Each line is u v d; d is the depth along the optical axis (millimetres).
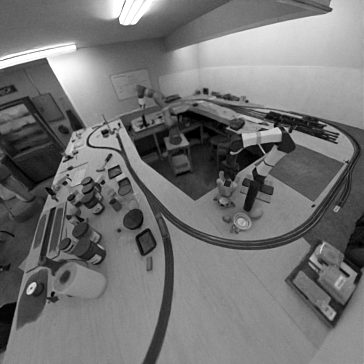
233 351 372
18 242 1790
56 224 843
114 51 2164
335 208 688
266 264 556
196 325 438
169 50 2435
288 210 734
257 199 822
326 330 362
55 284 410
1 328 739
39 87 2472
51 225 838
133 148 1560
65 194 1086
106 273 605
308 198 769
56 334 429
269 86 1928
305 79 1518
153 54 2496
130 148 1571
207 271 571
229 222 734
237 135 702
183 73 2985
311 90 1512
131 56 2328
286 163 1027
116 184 1107
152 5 1033
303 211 713
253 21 1093
